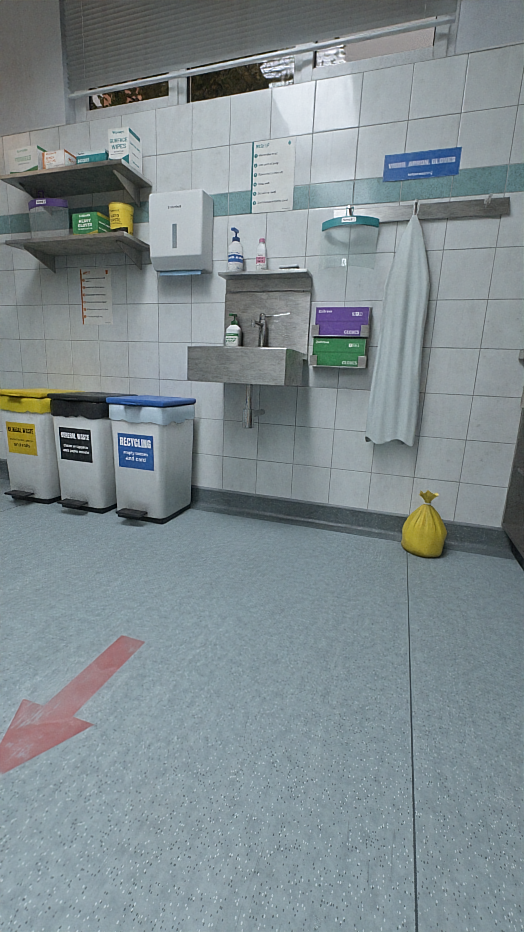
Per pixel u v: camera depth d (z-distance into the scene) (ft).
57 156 6.510
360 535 6.568
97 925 1.845
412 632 4.096
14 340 8.404
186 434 6.963
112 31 6.587
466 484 6.192
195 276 6.905
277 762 2.659
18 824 2.236
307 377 6.639
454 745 2.841
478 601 4.734
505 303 5.581
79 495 7.052
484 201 5.388
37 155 6.642
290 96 5.918
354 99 5.673
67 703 3.049
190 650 3.689
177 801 2.392
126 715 2.969
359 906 1.952
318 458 6.847
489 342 5.732
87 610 4.226
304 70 5.977
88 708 3.015
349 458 6.681
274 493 7.228
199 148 6.470
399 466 6.453
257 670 3.477
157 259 6.631
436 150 5.483
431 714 3.097
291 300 6.432
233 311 6.765
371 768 2.646
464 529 6.323
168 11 6.254
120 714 2.975
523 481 5.887
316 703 3.153
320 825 2.297
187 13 6.190
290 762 2.663
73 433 6.793
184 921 1.872
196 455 7.577
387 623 4.229
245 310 6.698
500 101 5.176
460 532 6.350
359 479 6.697
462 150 5.399
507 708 3.186
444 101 5.357
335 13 5.592
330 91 5.747
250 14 5.915
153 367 7.500
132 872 2.045
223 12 6.054
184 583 4.848
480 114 5.264
